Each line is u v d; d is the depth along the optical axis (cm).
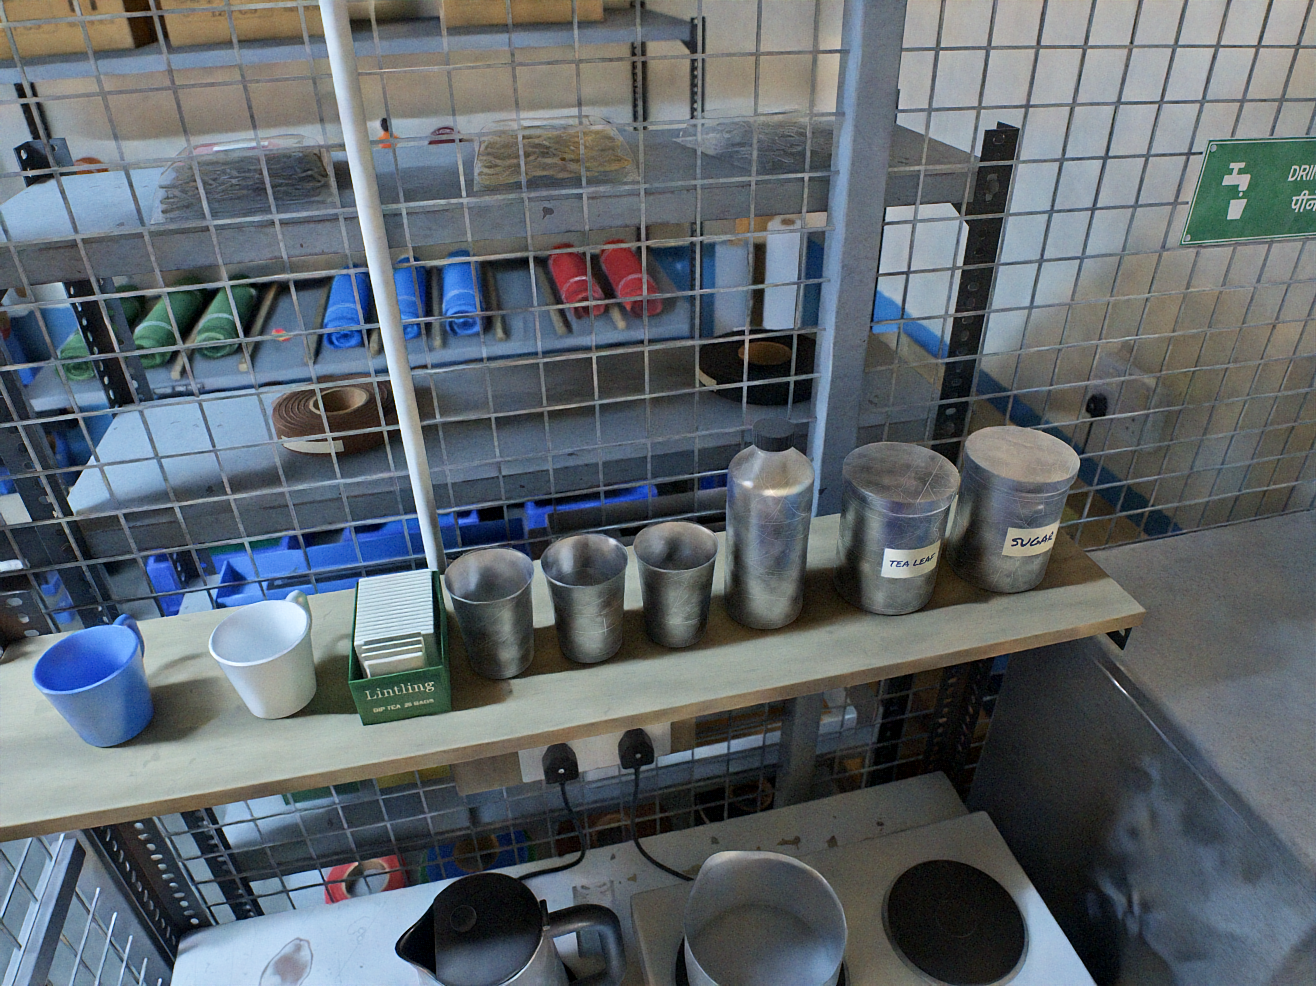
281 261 276.8
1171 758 84.9
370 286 275.3
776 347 110.8
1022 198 192.1
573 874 109.2
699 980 82.7
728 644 75.3
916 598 77.4
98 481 91.5
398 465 93.4
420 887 107.7
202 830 101.0
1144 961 92.3
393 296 70.5
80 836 89.4
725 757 128.7
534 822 122.7
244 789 63.3
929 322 240.0
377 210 66.5
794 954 91.1
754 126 73.2
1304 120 123.6
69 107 239.4
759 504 69.5
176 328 70.6
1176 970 87.4
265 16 197.0
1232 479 146.9
